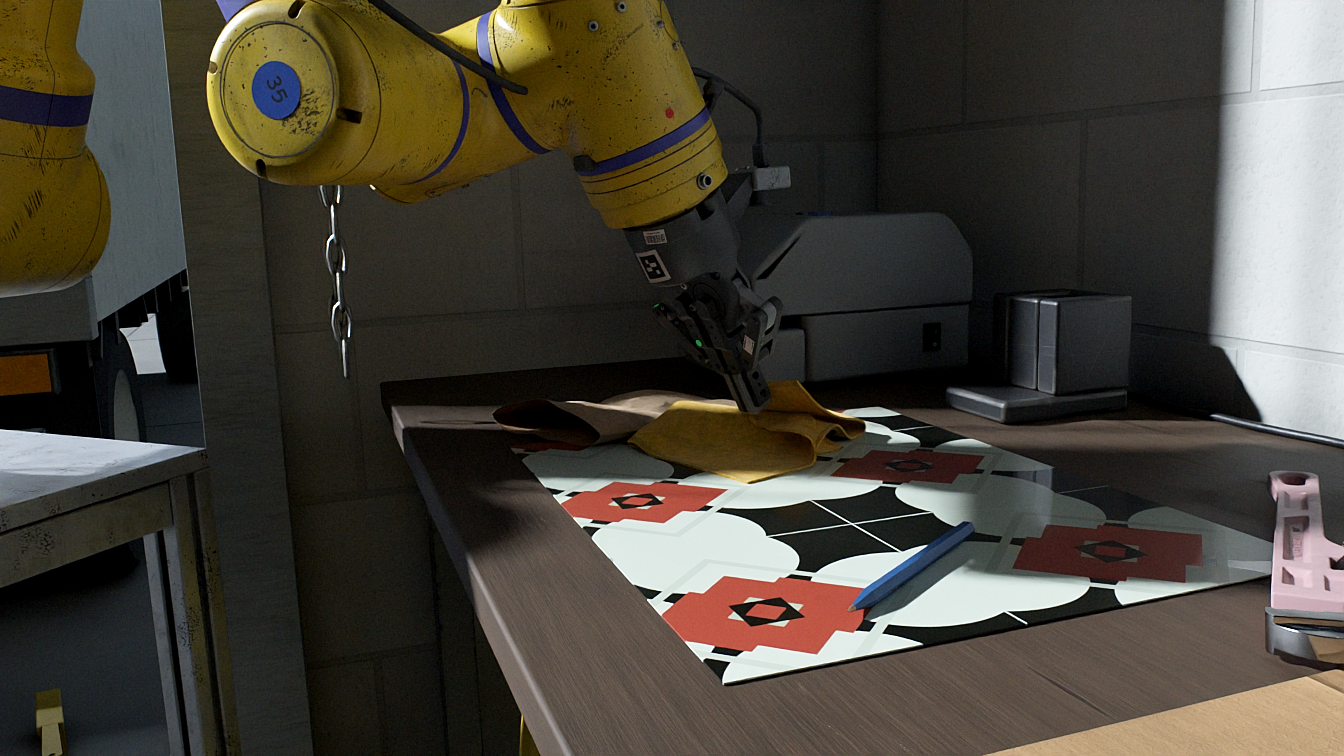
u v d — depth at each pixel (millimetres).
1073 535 599
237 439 1100
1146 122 958
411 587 1287
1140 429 852
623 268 1316
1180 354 944
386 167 617
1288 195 826
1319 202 801
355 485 1246
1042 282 1114
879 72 1381
